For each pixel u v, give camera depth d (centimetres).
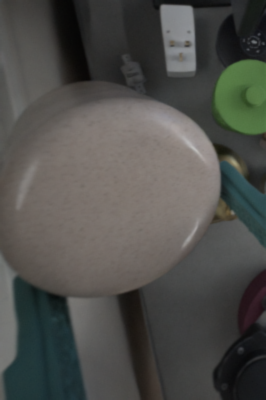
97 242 10.3
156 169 11.0
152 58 49.7
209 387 49.7
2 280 20.4
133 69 46.2
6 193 8.8
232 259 51.8
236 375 31.3
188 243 12.6
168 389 47.9
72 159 9.3
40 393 8.3
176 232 12.1
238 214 13.9
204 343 49.8
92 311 38.3
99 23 47.7
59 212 9.4
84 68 61.2
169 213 11.7
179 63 46.7
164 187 11.3
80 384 9.4
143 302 47.6
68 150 9.2
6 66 25.9
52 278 9.7
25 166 8.9
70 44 54.9
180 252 12.4
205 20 52.5
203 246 50.5
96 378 35.2
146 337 63.4
